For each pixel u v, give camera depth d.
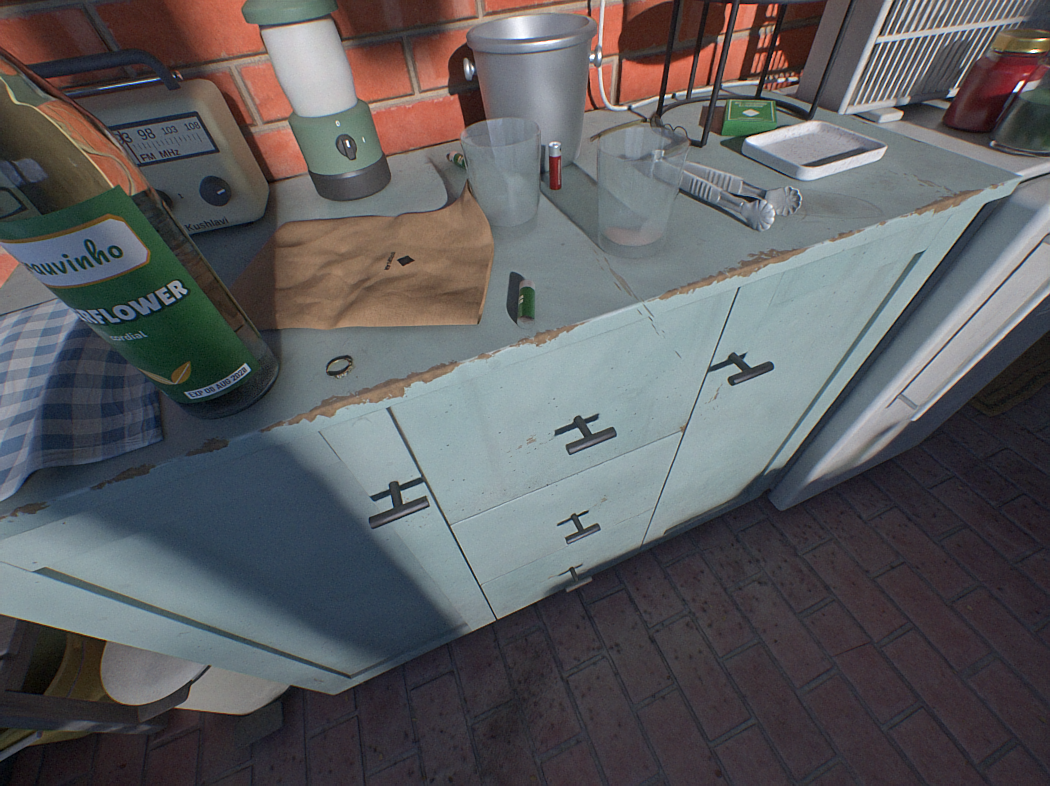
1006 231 0.502
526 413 0.428
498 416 0.414
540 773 0.805
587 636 0.947
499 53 0.445
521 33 0.533
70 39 0.436
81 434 0.298
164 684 0.657
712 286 0.382
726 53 0.483
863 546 1.031
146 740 0.876
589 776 0.796
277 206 0.536
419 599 0.686
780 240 0.408
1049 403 1.256
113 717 0.784
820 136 0.552
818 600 0.961
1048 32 0.521
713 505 0.975
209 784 0.826
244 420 0.306
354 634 0.684
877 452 1.000
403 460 0.405
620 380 0.452
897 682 0.854
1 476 0.286
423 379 0.325
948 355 0.682
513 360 0.349
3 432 0.310
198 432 0.302
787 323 0.521
